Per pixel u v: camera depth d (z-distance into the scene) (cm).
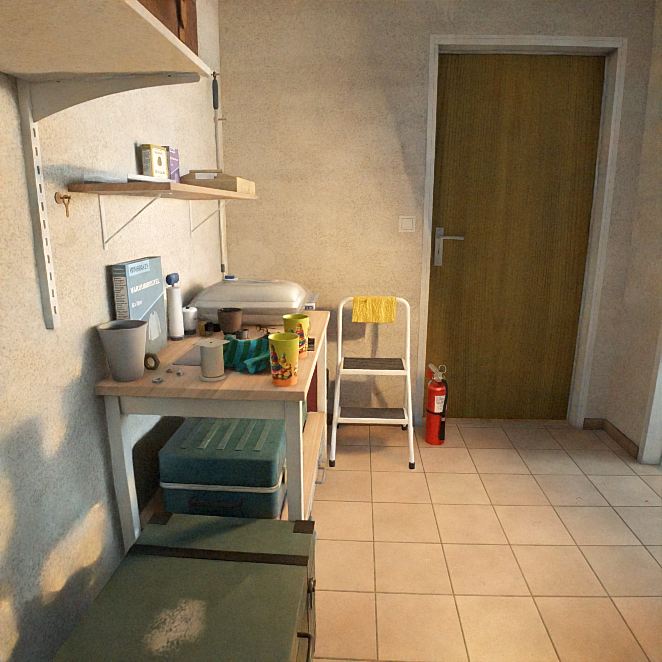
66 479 113.2
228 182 173.3
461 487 209.0
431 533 178.6
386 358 241.1
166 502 142.6
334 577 156.7
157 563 107.1
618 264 242.5
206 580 102.3
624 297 245.4
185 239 191.7
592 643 129.3
